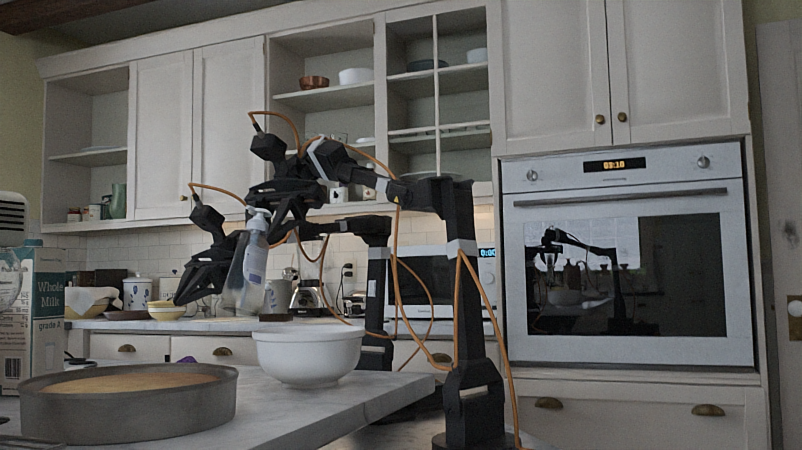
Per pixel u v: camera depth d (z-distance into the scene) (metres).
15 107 3.453
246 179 3.013
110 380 0.777
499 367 2.229
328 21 2.914
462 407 0.855
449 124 2.653
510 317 2.234
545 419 2.160
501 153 2.273
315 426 0.755
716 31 2.037
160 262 3.612
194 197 1.125
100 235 3.801
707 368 1.988
